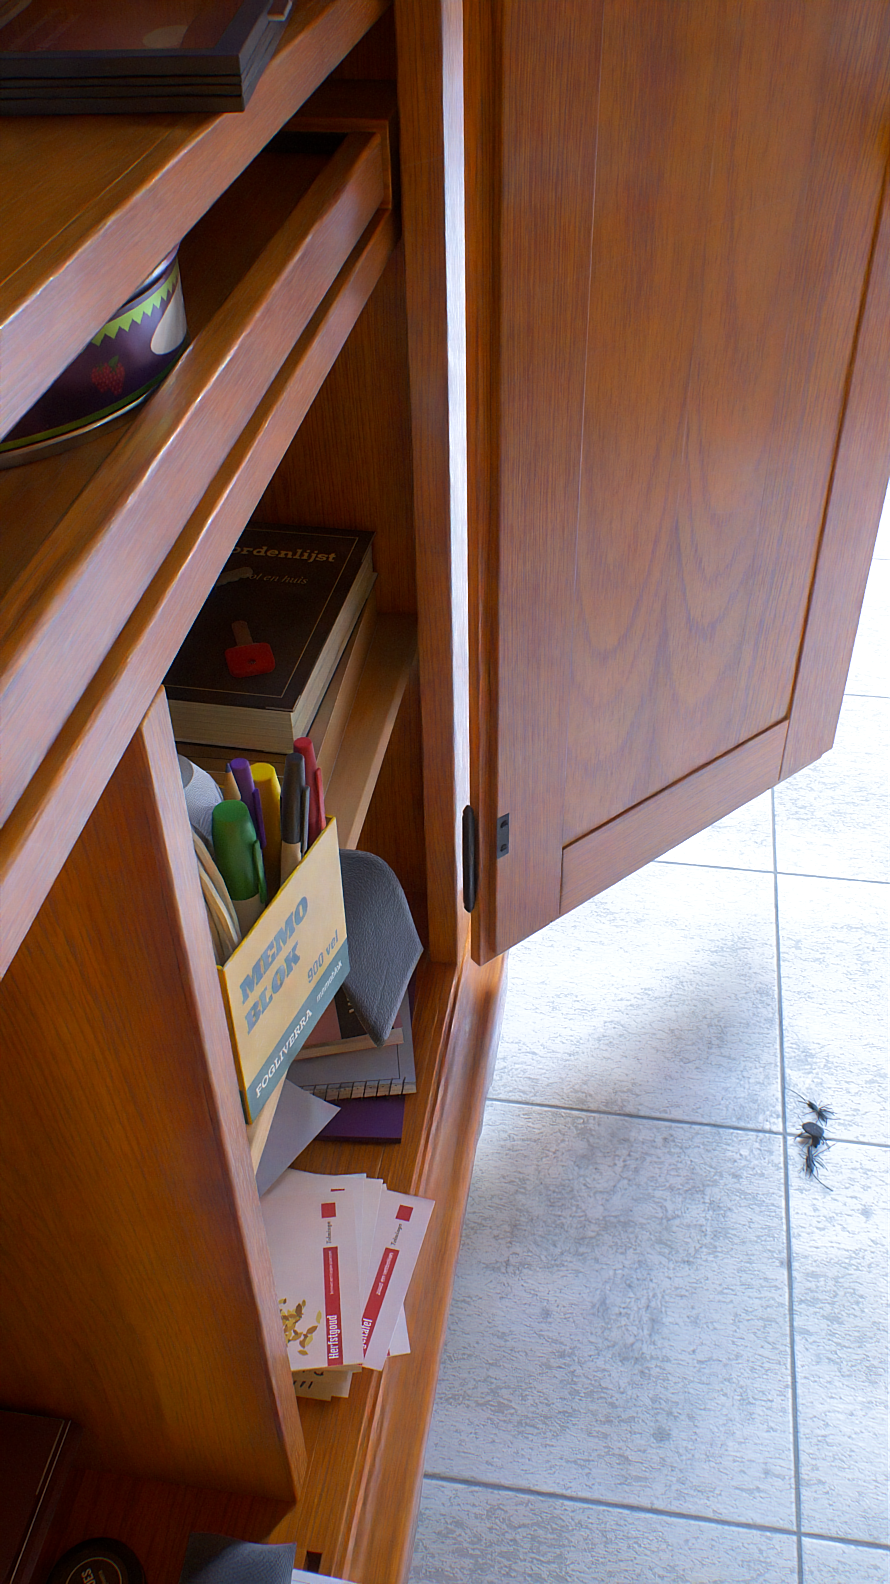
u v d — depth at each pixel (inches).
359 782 30.58
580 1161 42.51
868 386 37.55
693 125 28.79
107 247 13.42
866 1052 45.55
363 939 27.44
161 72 15.99
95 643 13.93
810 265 33.54
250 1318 23.85
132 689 15.12
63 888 17.40
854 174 32.86
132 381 16.70
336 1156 35.10
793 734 44.94
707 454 34.73
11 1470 26.36
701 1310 38.68
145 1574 27.07
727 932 49.84
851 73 31.03
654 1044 45.96
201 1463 28.11
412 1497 30.43
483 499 30.81
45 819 13.15
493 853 37.71
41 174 14.57
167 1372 25.69
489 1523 34.42
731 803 44.67
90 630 13.78
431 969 39.95
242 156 17.28
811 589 41.20
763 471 36.64
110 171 14.61
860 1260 39.77
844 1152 42.59
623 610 35.82
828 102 31.03
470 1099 38.48
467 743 37.60
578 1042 46.09
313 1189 33.42
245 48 16.28
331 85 27.42
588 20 25.64
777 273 32.90
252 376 18.45
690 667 39.21
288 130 25.80
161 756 16.19
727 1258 39.89
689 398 33.18
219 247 21.65
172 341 17.43
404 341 31.14
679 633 37.99
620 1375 37.28
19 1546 25.33
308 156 25.34
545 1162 42.50
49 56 15.96
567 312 29.06
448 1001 39.01
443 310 27.64
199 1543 27.21
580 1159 42.56
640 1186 41.79
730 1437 35.95
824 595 41.71
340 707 31.31
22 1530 25.53
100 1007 18.86
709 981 48.06
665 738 40.29
